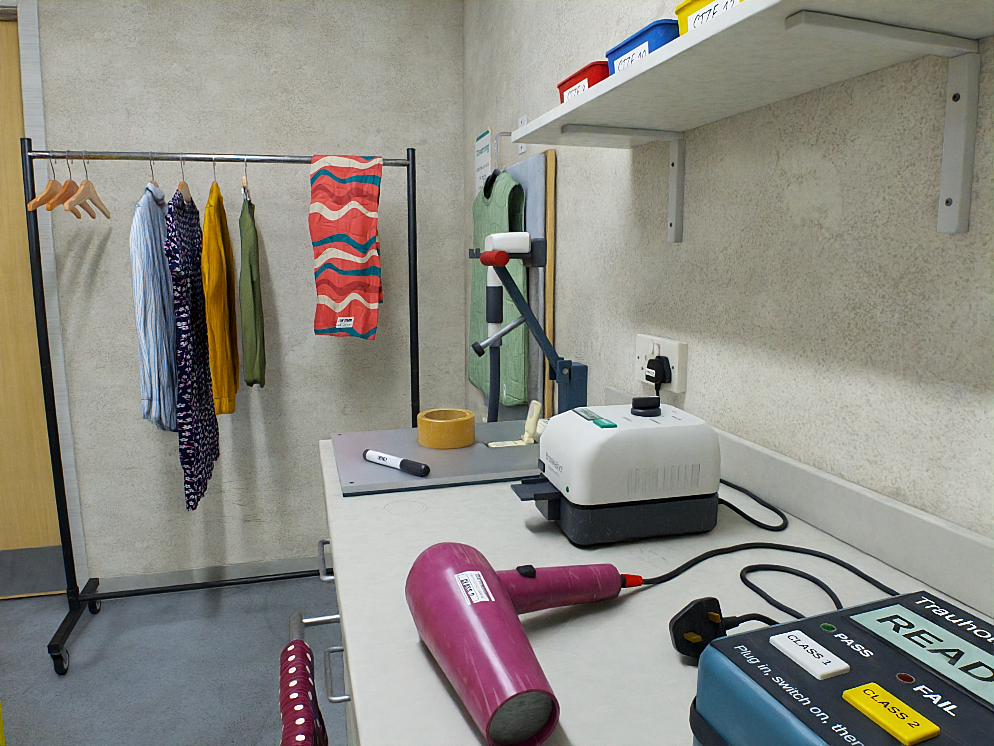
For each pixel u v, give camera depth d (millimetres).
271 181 2351
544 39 1680
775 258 905
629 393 1317
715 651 410
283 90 2316
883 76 716
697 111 941
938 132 657
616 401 1343
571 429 807
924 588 664
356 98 2389
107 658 2037
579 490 757
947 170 634
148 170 2234
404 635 592
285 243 2397
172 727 1734
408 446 1141
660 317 1207
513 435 1212
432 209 2527
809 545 774
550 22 1636
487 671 451
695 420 810
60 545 2397
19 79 2143
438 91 2466
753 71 734
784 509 878
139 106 2195
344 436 1205
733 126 977
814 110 820
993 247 609
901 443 721
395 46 2399
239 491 2482
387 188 2469
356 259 2165
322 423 2532
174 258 1815
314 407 2514
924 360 688
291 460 2520
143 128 2209
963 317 643
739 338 990
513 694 429
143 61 2177
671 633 550
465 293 2597
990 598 602
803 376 864
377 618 620
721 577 698
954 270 650
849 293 783
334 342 2499
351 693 531
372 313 2224
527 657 465
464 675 464
